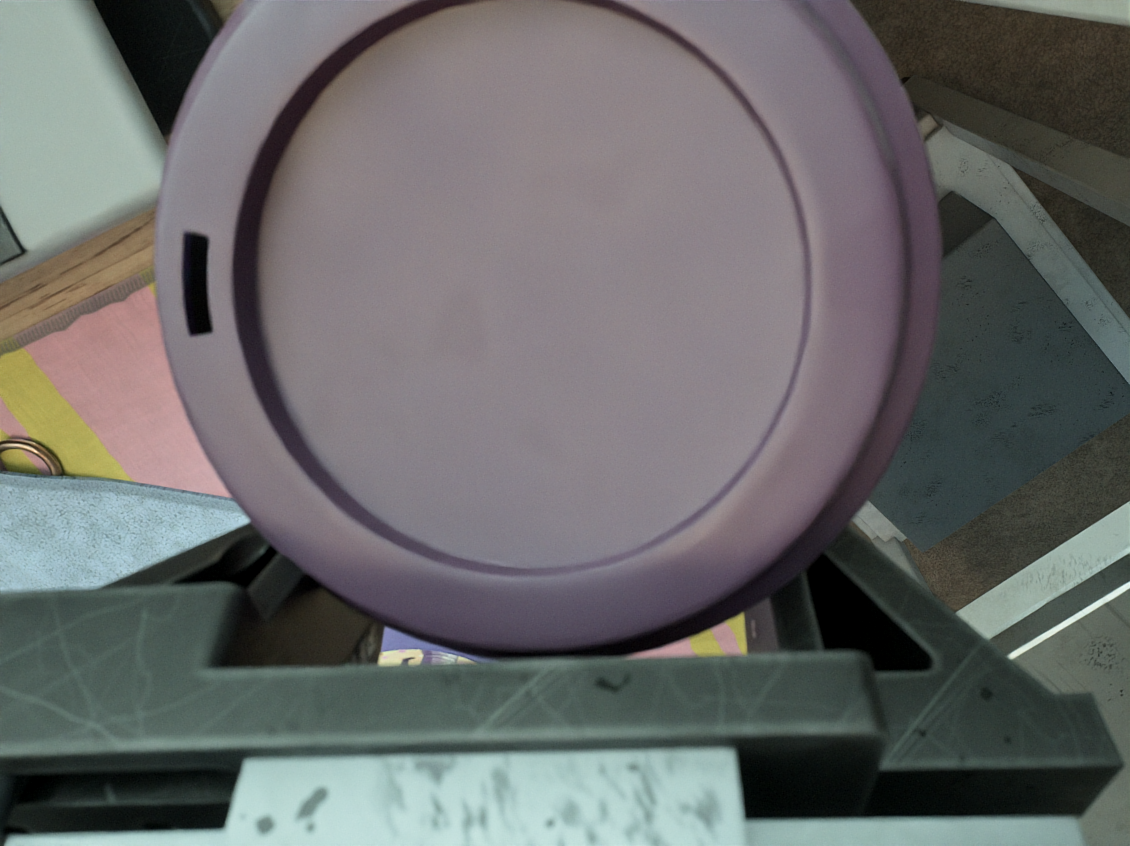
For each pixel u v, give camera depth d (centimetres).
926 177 8.7
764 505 8.5
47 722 7.4
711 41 7.8
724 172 8.2
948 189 85.5
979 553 124.6
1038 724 9.3
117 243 27.7
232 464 9.1
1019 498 120.1
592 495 9.0
